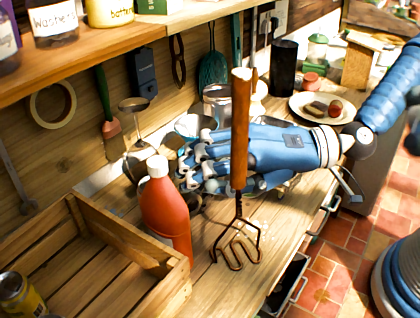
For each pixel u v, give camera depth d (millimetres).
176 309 510
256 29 1239
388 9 2543
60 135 656
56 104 622
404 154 2308
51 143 643
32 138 600
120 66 728
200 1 633
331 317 1337
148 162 477
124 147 792
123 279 582
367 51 1127
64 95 630
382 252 1479
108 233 598
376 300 1311
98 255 627
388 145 1483
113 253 632
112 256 626
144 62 736
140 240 523
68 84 591
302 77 1279
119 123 750
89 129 718
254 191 573
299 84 1215
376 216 1822
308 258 1299
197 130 883
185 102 992
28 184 626
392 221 1777
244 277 590
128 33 446
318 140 596
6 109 533
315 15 1774
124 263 612
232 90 405
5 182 577
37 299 472
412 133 229
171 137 1024
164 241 537
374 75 1452
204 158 583
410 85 608
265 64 1418
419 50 621
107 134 731
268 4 1248
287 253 630
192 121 879
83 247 643
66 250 636
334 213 1812
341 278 1502
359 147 592
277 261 616
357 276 1501
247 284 578
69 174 712
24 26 518
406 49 646
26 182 620
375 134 600
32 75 335
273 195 767
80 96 665
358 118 622
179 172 623
